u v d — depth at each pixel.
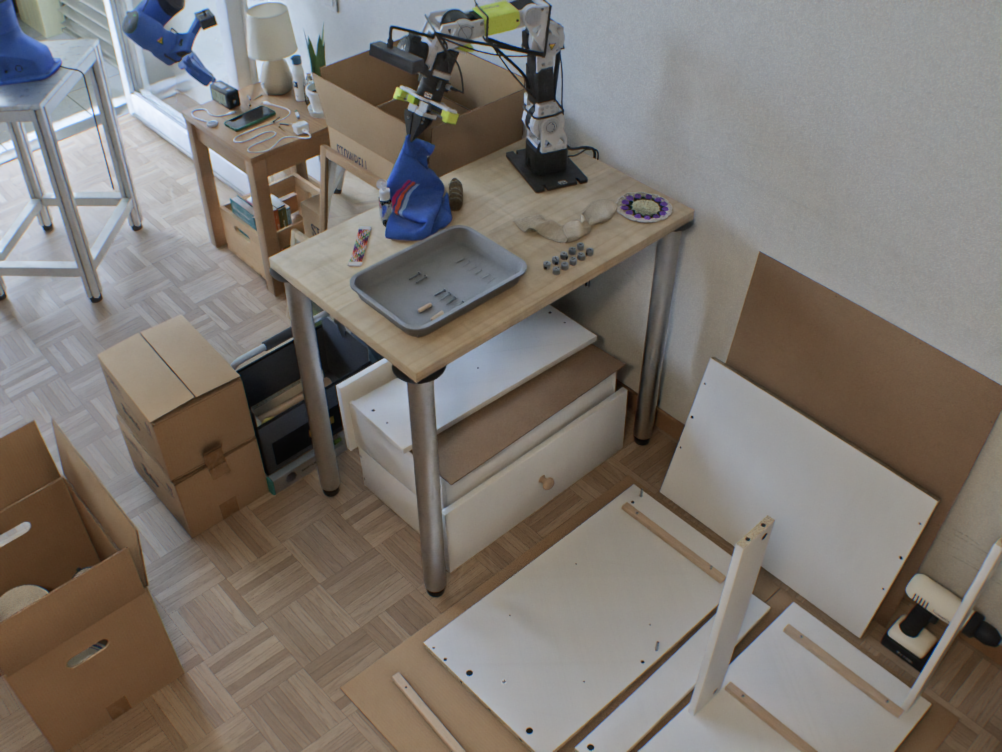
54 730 1.897
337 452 2.574
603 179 2.215
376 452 2.340
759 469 2.237
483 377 2.345
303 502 2.464
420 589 2.265
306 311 2.077
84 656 2.089
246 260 3.211
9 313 3.057
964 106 1.576
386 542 2.368
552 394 2.314
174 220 3.431
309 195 3.307
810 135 1.851
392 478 2.340
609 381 2.425
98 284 3.065
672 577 2.252
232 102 2.962
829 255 1.953
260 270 3.157
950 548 2.048
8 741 1.964
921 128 1.660
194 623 2.196
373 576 2.294
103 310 3.056
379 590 2.264
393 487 2.362
